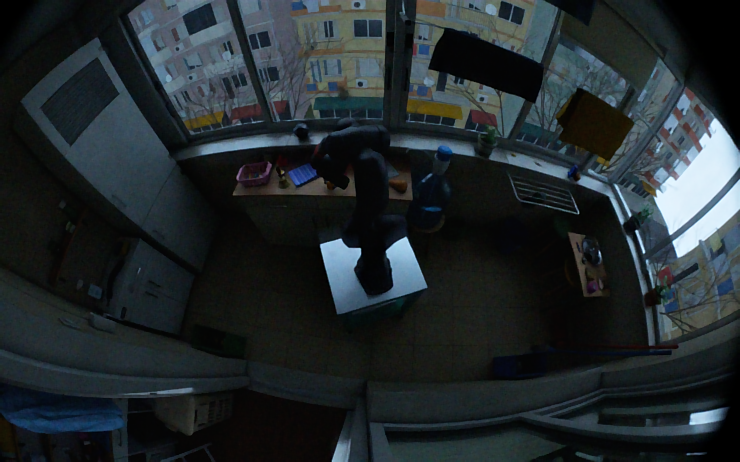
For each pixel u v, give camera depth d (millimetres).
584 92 499
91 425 351
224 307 1912
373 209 736
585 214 1511
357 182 698
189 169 1719
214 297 1958
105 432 648
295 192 1380
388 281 1070
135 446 891
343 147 652
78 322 489
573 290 1665
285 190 1394
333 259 1189
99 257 1135
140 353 691
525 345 1586
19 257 395
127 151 981
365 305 1078
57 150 460
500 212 1838
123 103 809
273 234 1898
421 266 1978
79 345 392
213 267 2094
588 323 1373
